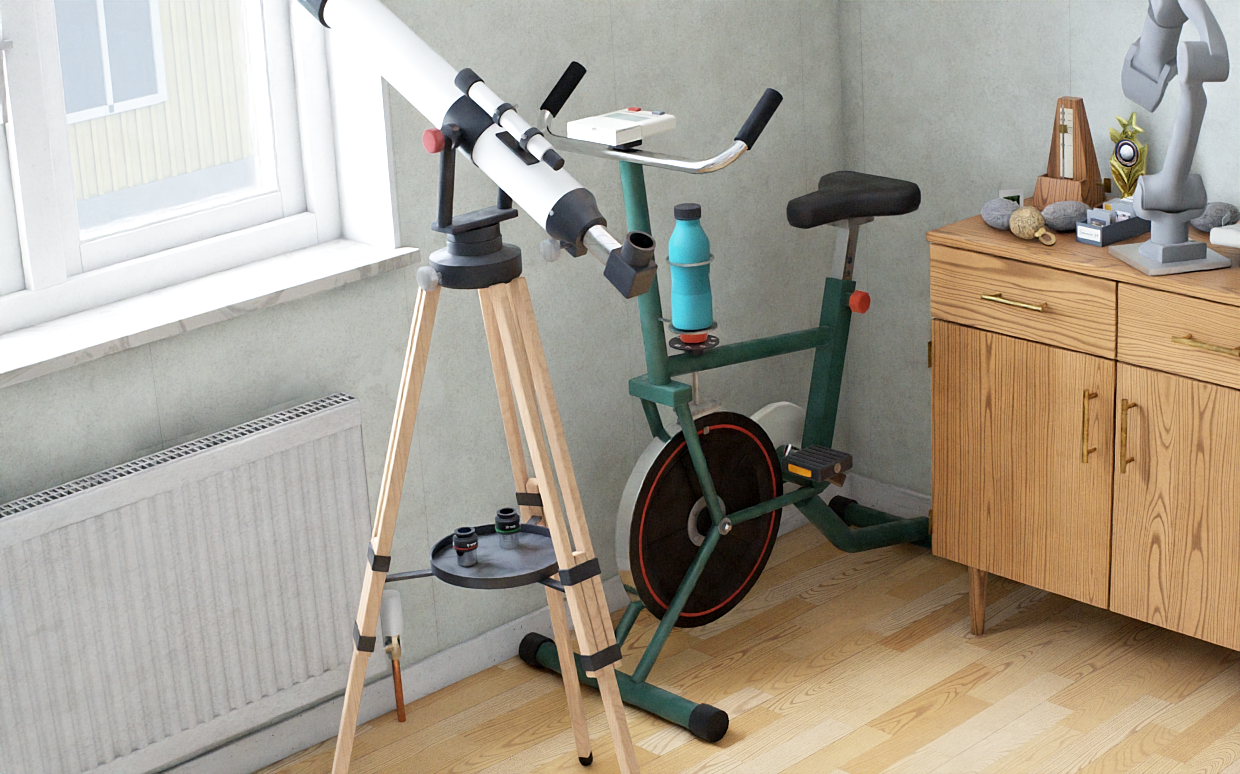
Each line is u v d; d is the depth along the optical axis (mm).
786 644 4096
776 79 4313
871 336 4586
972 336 3814
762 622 4196
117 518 3333
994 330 3772
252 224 3719
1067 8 3976
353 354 3707
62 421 3322
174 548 3422
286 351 3605
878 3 4318
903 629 4125
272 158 3727
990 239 3754
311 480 3585
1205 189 3858
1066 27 3990
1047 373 3709
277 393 3609
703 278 3639
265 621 3576
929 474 4567
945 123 4276
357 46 3075
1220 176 3825
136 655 3409
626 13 3989
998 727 3722
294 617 3618
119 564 3347
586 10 3917
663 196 4157
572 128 3610
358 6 3076
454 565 3198
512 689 3982
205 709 3523
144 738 3446
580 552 3071
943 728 3733
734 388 4414
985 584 4043
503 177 2906
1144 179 3518
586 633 3066
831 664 4003
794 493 4064
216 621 3504
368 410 3756
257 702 3597
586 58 3942
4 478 3267
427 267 3003
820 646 4079
